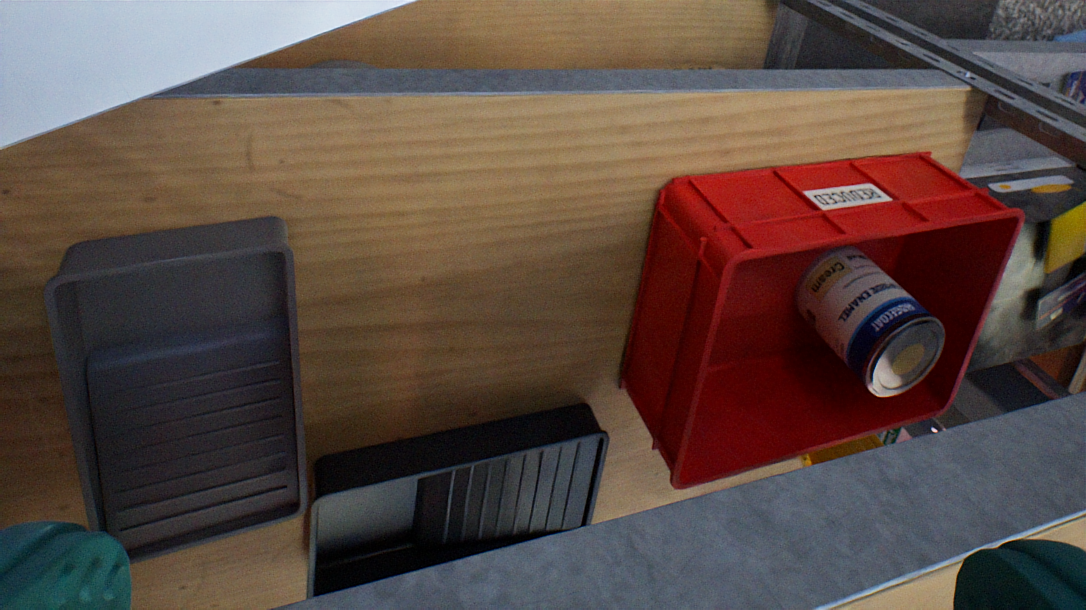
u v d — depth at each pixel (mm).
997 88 809
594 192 665
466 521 725
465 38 988
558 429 716
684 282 650
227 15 287
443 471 656
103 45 274
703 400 762
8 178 482
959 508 289
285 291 581
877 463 304
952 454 315
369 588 227
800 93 716
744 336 808
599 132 644
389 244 606
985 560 71
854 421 760
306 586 706
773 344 832
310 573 640
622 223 691
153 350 552
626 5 1061
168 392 557
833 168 753
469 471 700
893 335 711
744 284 778
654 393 699
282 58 907
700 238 618
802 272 806
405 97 566
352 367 636
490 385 702
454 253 633
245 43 293
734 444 715
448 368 675
